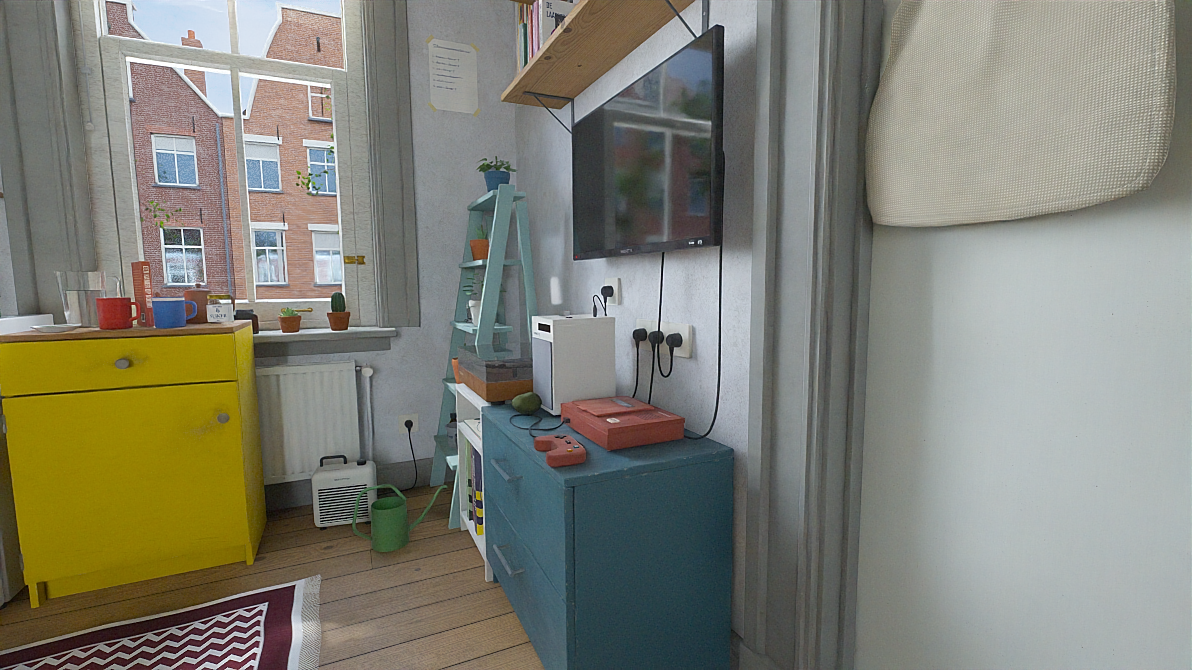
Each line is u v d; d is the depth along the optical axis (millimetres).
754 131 1027
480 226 2412
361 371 2296
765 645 1099
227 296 1725
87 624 1454
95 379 1530
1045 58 663
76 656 1316
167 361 1598
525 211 2013
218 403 1663
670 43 1322
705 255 1239
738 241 1134
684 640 1147
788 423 1009
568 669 1031
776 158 999
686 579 1134
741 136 1109
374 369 2317
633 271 1549
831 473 958
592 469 1038
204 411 1649
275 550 1852
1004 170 707
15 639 1395
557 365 1423
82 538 1549
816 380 947
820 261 926
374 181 2239
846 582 983
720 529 1162
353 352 2275
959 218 763
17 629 1436
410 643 1364
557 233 2073
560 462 1048
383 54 2208
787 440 1014
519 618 1320
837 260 917
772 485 1057
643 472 1063
